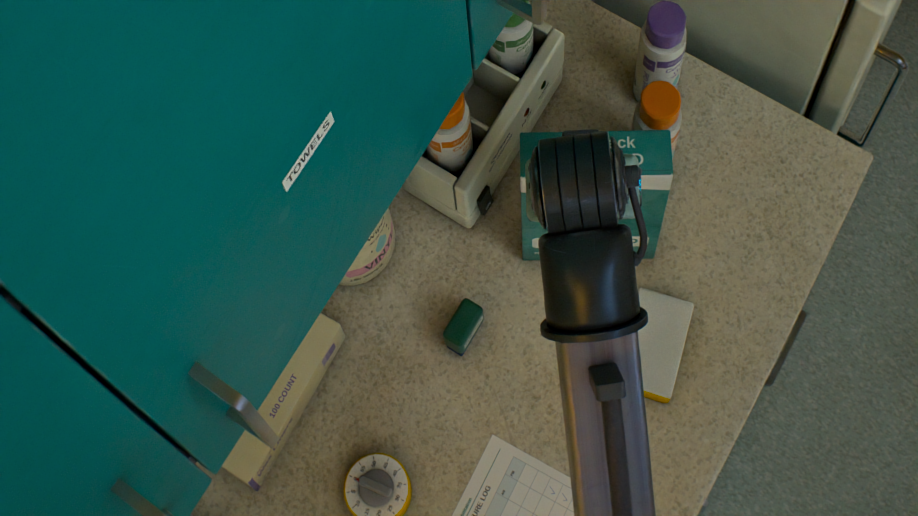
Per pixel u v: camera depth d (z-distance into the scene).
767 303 1.409
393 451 1.379
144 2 0.506
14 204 0.485
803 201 1.458
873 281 2.320
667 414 1.367
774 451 2.203
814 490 2.165
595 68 1.561
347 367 1.426
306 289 0.837
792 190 1.466
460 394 1.400
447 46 0.871
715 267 1.434
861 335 2.278
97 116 0.512
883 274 2.324
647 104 1.345
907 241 2.347
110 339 0.612
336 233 0.840
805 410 2.229
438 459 1.370
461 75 0.930
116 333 0.615
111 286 0.589
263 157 0.680
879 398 2.223
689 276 1.433
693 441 1.351
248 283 0.741
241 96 0.623
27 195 0.491
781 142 1.493
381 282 1.467
